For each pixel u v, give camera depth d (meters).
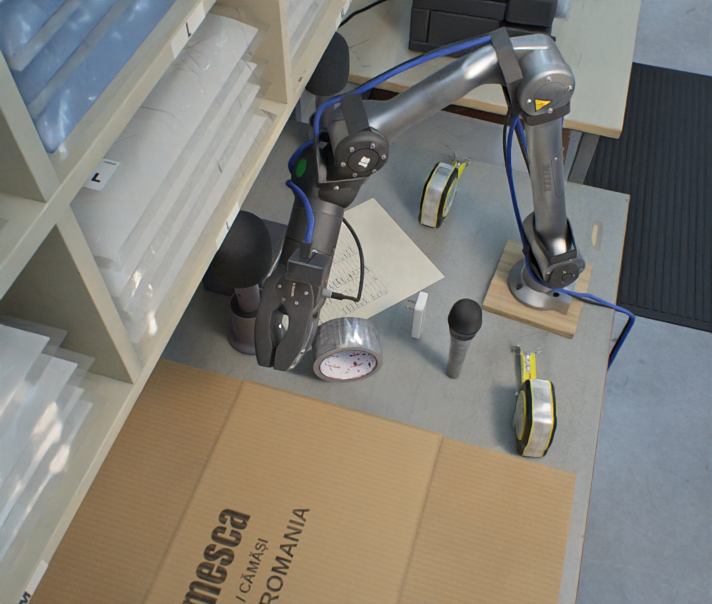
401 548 0.999
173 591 0.961
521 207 1.375
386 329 1.214
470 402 1.141
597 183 2.512
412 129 2.314
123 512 1.019
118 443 1.076
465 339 1.052
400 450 1.080
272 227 1.235
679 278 2.288
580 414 1.134
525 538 1.011
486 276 1.281
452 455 1.077
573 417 1.130
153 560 0.983
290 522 1.016
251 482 1.047
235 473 1.054
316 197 0.918
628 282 2.278
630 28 1.531
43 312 0.620
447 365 1.145
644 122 2.693
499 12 1.354
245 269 1.004
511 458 1.077
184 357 1.175
